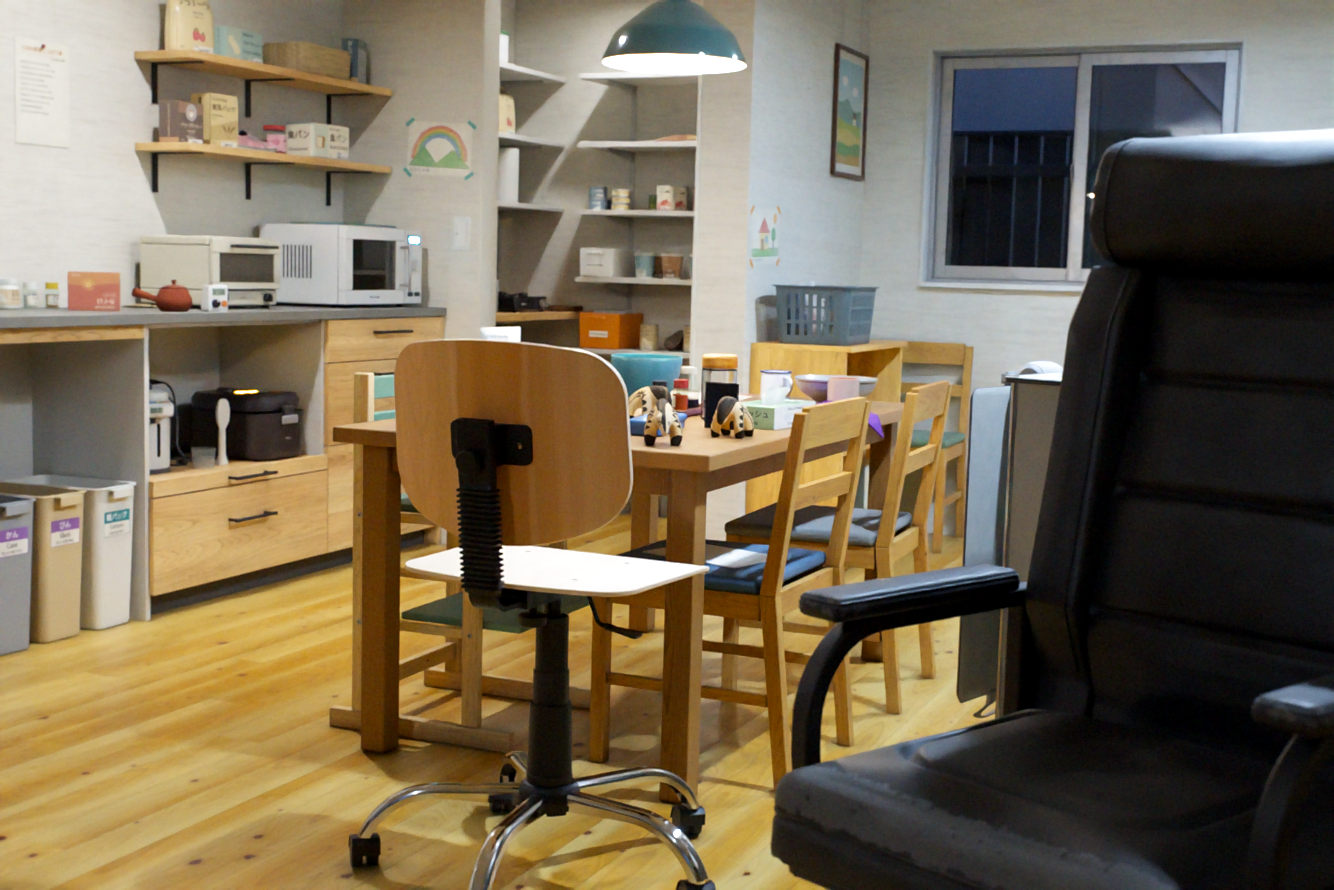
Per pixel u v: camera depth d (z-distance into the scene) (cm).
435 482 265.2
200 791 321.3
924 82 653.5
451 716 379.3
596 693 345.7
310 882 276.0
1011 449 285.5
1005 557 287.6
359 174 611.0
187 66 524.9
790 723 381.4
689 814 300.4
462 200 594.4
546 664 276.7
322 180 602.5
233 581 510.7
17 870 277.8
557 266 726.7
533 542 257.7
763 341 572.8
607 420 251.1
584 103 714.3
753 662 439.8
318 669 419.3
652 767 294.6
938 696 409.7
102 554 453.3
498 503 253.8
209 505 487.7
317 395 539.5
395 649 349.5
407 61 598.4
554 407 252.0
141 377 461.6
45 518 433.7
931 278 666.6
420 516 354.9
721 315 557.8
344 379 546.5
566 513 255.2
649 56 396.7
